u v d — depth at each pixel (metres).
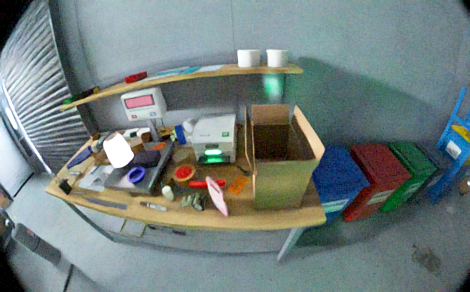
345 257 0.959
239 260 1.063
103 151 0.820
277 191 0.480
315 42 0.776
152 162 0.639
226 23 0.732
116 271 0.865
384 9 0.554
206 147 0.675
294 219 0.504
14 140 1.222
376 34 0.675
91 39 0.675
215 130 0.709
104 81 0.848
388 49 0.717
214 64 0.843
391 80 0.850
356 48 0.761
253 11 0.689
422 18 0.485
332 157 1.038
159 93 0.707
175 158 0.699
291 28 0.739
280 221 0.504
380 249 0.917
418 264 0.650
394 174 0.831
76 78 0.828
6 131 0.984
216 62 0.836
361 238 1.055
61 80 0.772
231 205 0.570
